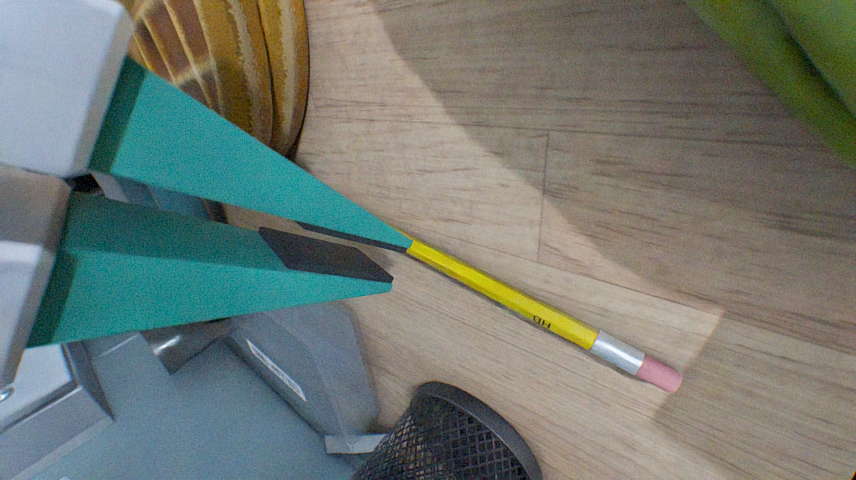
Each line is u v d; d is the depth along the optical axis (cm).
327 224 7.1
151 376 42.4
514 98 9.2
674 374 9.4
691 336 9.0
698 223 7.8
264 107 12.8
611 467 13.2
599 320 10.6
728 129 6.8
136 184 39.9
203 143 5.0
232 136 5.3
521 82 8.9
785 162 6.5
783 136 6.3
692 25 6.4
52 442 33.3
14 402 31.4
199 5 10.0
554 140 9.0
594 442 13.2
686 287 8.6
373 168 14.2
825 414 7.9
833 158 6.1
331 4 11.7
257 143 5.6
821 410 7.9
